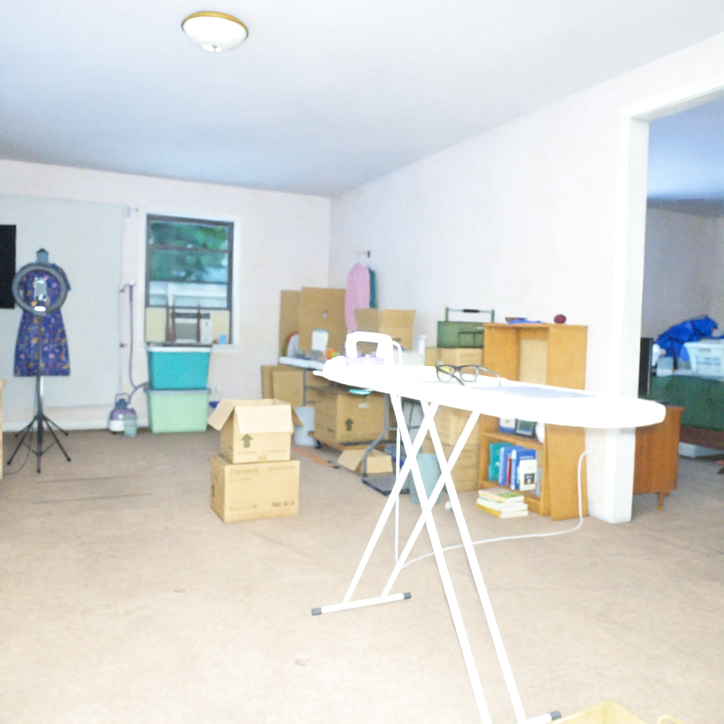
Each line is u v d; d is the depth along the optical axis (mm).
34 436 5619
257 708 1704
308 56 3366
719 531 3395
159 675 1848
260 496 3392
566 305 3844
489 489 3761
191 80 3737
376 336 2434
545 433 3577
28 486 3916
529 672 1927
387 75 3592
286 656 1985
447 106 4063
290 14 2910
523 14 2843
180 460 4827
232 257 6731
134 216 6203
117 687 1777
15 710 1646
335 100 4015
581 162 3734
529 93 3792
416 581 2621
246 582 2558
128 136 4895
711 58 2979
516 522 3484
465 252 4782
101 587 2456
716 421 5159
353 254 6540
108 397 6058
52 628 2107
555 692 1819
